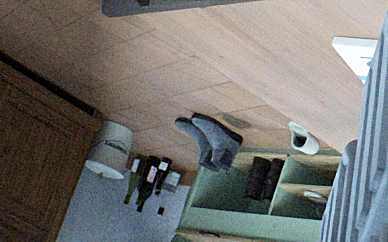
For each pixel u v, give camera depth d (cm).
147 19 54.2
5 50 422.5
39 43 396.2
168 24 53.9
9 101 427.6
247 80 58.6
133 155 530.1
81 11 344.5
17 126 429.5
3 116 424.5
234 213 423.6
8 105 426.5
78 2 337.0
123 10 20.2
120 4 20.1
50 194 442.1
